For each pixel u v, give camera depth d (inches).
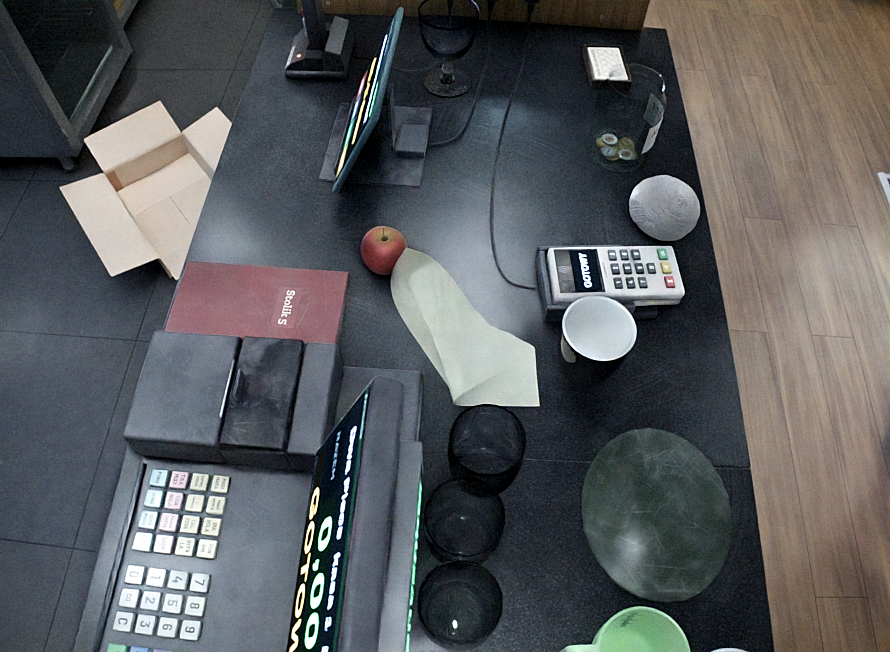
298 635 20.46
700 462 29.82
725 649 23.57
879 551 62.77
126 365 73.03
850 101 98.27
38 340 74.53
